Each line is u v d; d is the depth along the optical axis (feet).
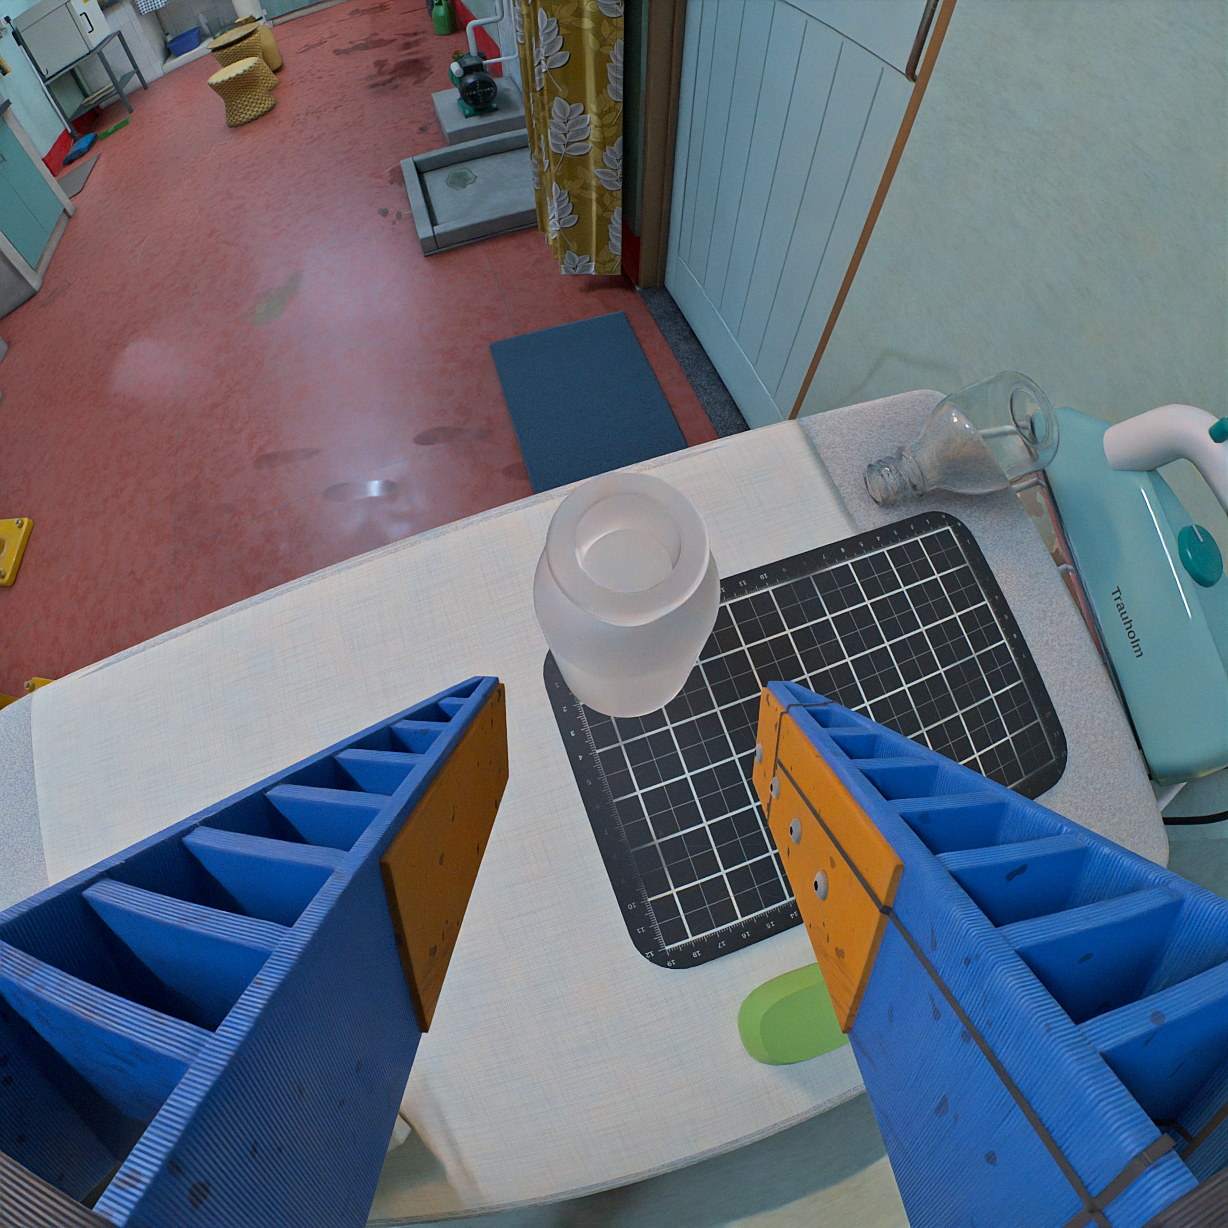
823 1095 0.742
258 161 6.338
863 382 2.504
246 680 0.963
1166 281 0.976
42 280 5.810
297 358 4.865
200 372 4.862
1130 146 0.872
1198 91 0.616
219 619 1.003
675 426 4.533
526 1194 0.679
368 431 4.559
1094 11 0.711
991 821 0.174
